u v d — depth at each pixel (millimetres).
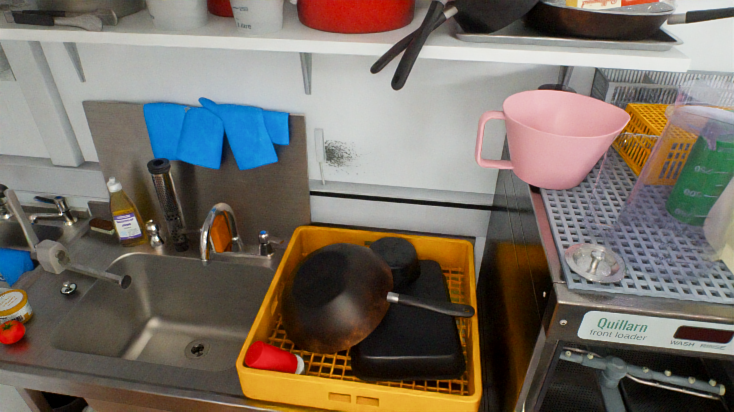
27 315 1172
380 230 1401
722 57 1012
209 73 1213
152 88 1262
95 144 1328
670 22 777
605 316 599
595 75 1002
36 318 1186
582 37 786
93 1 913
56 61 1258
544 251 683
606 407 1054
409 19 898
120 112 1265
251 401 991
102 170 1370
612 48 788
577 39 774
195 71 1216
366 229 1407
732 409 1053
